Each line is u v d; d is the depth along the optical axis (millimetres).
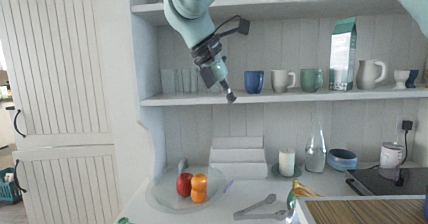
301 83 727
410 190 640
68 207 1069
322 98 662
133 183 1050
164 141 963
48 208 1058
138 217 649
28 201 1039
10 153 3487
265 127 932
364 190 681
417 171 747
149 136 807
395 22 815
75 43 945
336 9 712
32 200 1041
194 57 375
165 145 976
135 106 700
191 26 338
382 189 654
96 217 1095
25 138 1041
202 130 953
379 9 726
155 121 851
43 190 1037
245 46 872
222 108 928
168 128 962
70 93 990
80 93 989
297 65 872
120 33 910
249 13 733
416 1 293
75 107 1003
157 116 876
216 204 699
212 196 744
